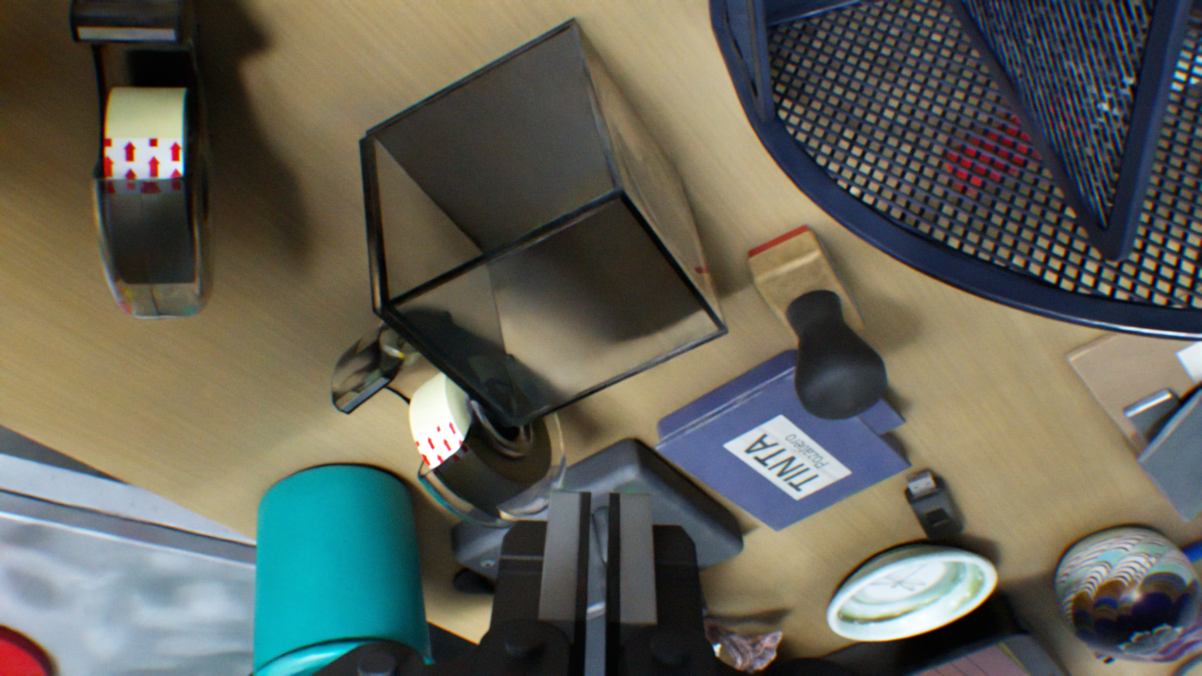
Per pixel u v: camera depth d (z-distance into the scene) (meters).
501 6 0.359
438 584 0.623
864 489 0.620
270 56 0.359
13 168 0.375
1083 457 0.632
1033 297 0.291
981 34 0.337
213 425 0.490
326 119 0.380
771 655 0.678
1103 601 0.670
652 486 0.543
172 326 0.442
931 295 0.503
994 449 0.610
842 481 0.579
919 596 0.710
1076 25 0.275
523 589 0.179
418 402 0.446
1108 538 0.686
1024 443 0.611
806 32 0.366
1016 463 0.625
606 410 0.528
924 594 0.709
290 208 0.407
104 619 0.807
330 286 0.439
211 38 0.351
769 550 0.655
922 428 0.583
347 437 0.512
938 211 0.314
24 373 0.448
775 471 0.561
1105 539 0.687
